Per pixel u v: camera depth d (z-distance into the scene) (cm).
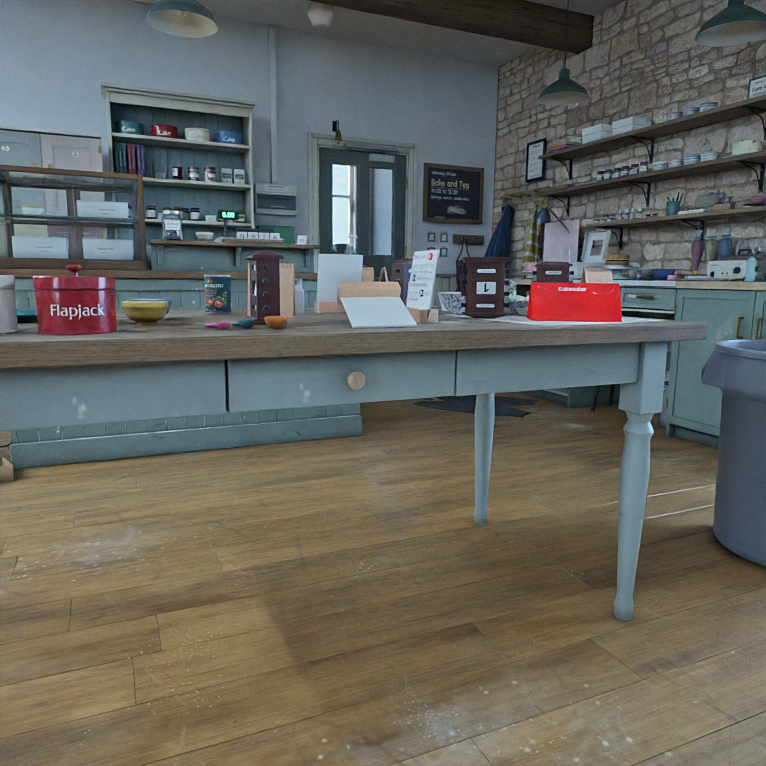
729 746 121.2
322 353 110.8
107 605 170.1
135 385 105.9
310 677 140.6
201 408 111.1
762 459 192.3
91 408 103.7
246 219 515.7
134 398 106.2
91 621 162.2
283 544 210.1
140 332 108.4
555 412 423.8
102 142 476.2
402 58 562.3
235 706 130.8
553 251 522.0
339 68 540.6
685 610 171.0
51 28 451.6
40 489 260.9
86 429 298.4
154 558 198.7
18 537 213.3
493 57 579.7
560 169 530.7
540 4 465.7
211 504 246.1
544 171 547.5
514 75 583.1
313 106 536.7
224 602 172.4
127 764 115.0
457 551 206.3
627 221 433.8
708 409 334.4
